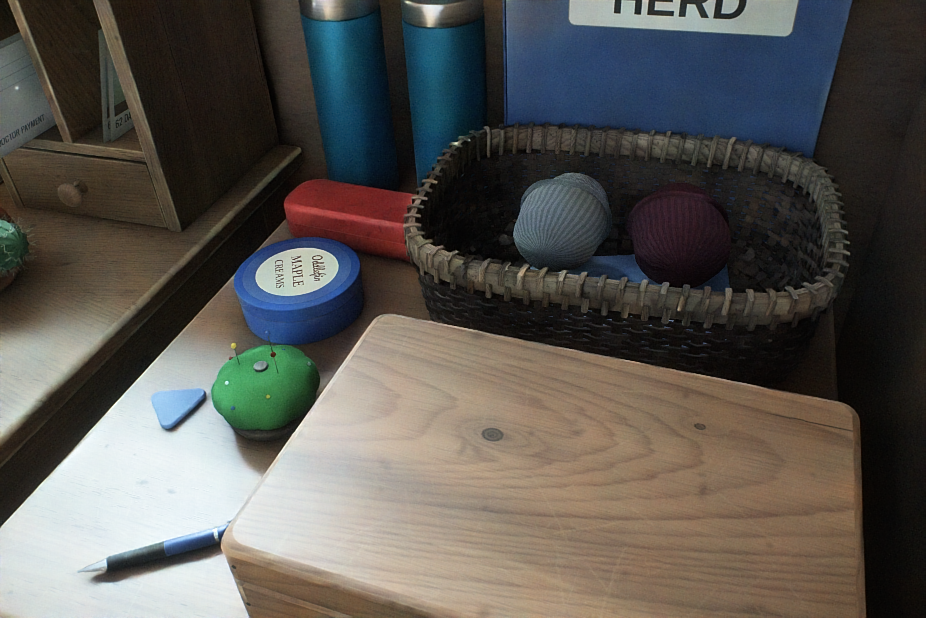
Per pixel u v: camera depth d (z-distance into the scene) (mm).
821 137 752
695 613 337
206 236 771
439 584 353
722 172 671
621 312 512
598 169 700
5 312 687
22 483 627
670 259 561
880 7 671
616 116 696
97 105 770
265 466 543
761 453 404
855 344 791
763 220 674
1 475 605
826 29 604
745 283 674
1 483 607
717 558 357
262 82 870
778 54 625
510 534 372
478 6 676
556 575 354
